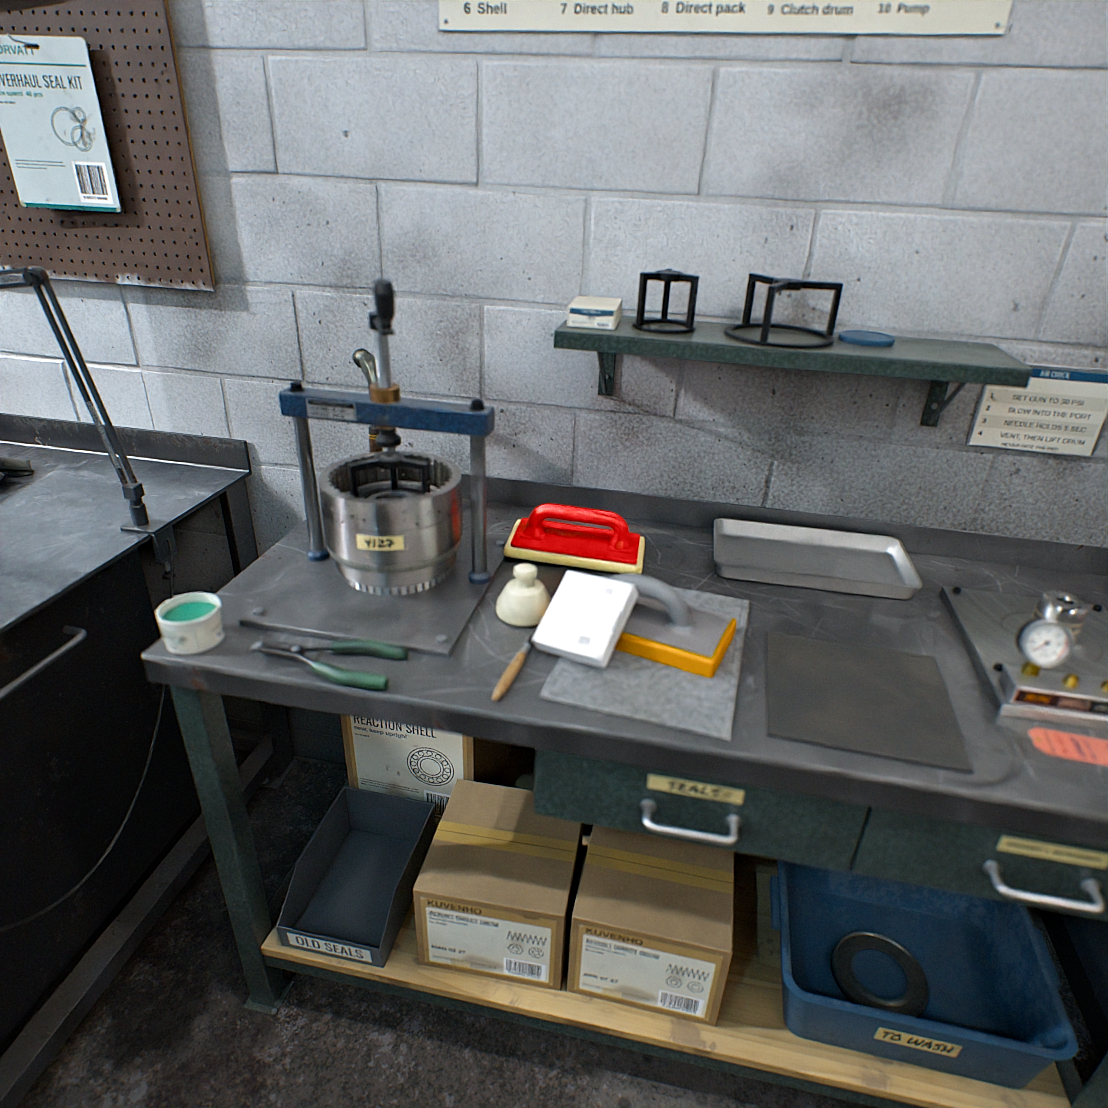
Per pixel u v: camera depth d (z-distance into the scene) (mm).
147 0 1312
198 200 1459
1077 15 1100
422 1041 1486
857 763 959
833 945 1487
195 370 1666
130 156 1443
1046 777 950
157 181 1454
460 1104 1390
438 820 1670
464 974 1406
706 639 1134
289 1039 1479
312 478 1286
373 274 1485
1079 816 906
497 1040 1493
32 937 1393
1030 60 1134
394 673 1087
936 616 1289
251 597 1255
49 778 1385
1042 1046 1254
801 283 1234
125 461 1402
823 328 1367
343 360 1581
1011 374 1154
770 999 1388
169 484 1658
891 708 1053
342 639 1149
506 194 1369
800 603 1310
